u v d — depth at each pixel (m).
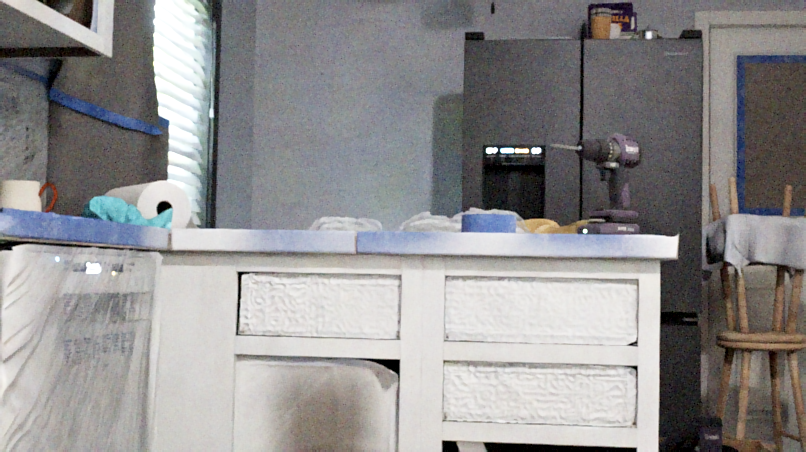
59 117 2.970
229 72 4.624
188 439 2.113
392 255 2.076
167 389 2.124
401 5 4.955
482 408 2.050
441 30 4.924
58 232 1.619
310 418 2.107
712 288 4.706
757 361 4.662
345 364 2.094
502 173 4.039
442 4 4.929
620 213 2.134
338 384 2.098
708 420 3.406
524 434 2.025
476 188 3.944
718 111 4.740
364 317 2.090
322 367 2.101
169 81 3.941
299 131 4.991
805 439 3.759
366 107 4.954
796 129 4.678
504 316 2.050
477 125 3.955
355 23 4.980
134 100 3.449
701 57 3.858
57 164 2.965
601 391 2.021
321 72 4.991
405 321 2.066
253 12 4.994
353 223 4.935
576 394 2.026
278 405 2.115
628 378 2.014
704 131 4.725
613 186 2.167
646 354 2.002
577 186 3.895
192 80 4.204
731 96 4.735
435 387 2.052
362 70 4.965
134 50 3.470
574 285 2.036
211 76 4.297
